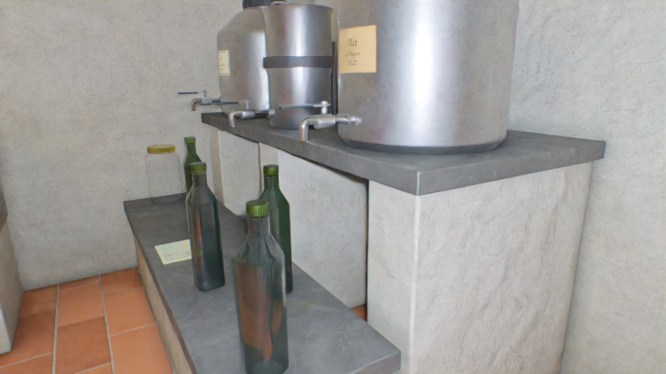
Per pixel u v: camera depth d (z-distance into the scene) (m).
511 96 1.111
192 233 1.291
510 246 0.853
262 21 1.412
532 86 1.057
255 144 1.707
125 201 1.629
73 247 1.619
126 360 1.178
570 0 0.949
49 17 1.427
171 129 1.710
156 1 1.582
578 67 0.955
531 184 0.844
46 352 1.216
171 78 1.668
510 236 0.845
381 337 0.771
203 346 0.751
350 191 1.311
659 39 0.818
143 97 1.631
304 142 0.963
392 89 0.758
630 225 0.910
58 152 1.526
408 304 0.750
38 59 1.437
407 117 0.760
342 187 1.291
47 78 1.462
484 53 0.738
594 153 0.904
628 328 0.943
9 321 1.249
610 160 0.926
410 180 0.667
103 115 1.575
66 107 1.509
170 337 1.102
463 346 0.844
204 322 0.824
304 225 1.250
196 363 0.706
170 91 1.676
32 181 1.504
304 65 1.109
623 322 0.950
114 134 1.608
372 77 0.775
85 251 1.644
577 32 0.946
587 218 0.987
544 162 0.816
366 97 0.794
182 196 1.689
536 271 0.925
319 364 0.701
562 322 1.039
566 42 0.970
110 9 1.512
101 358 1.187
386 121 0.778
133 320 1.372
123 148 1.634
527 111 1.078
